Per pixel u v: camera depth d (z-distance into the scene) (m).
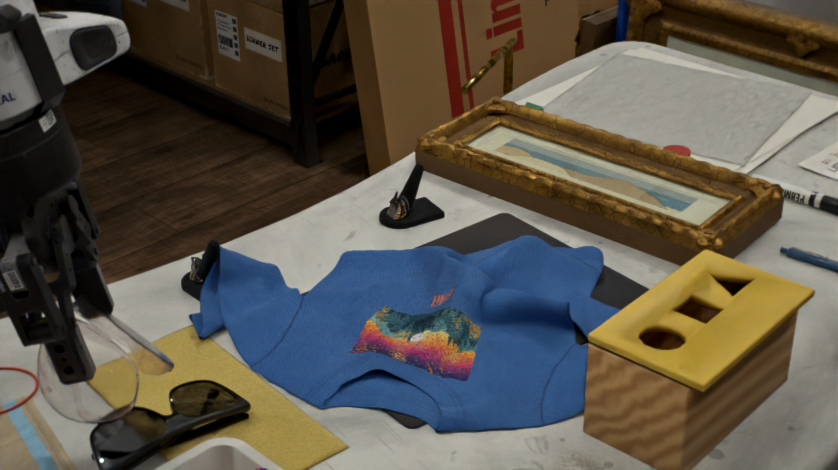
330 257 1.360
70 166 0.720
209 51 3.501
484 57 3.278
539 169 1.485
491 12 3.264
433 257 1.291
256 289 1.279
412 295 1.268
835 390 1.132
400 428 1.093
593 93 1.735
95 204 3.083
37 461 1.060
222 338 1.223
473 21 3.223
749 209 1.345
